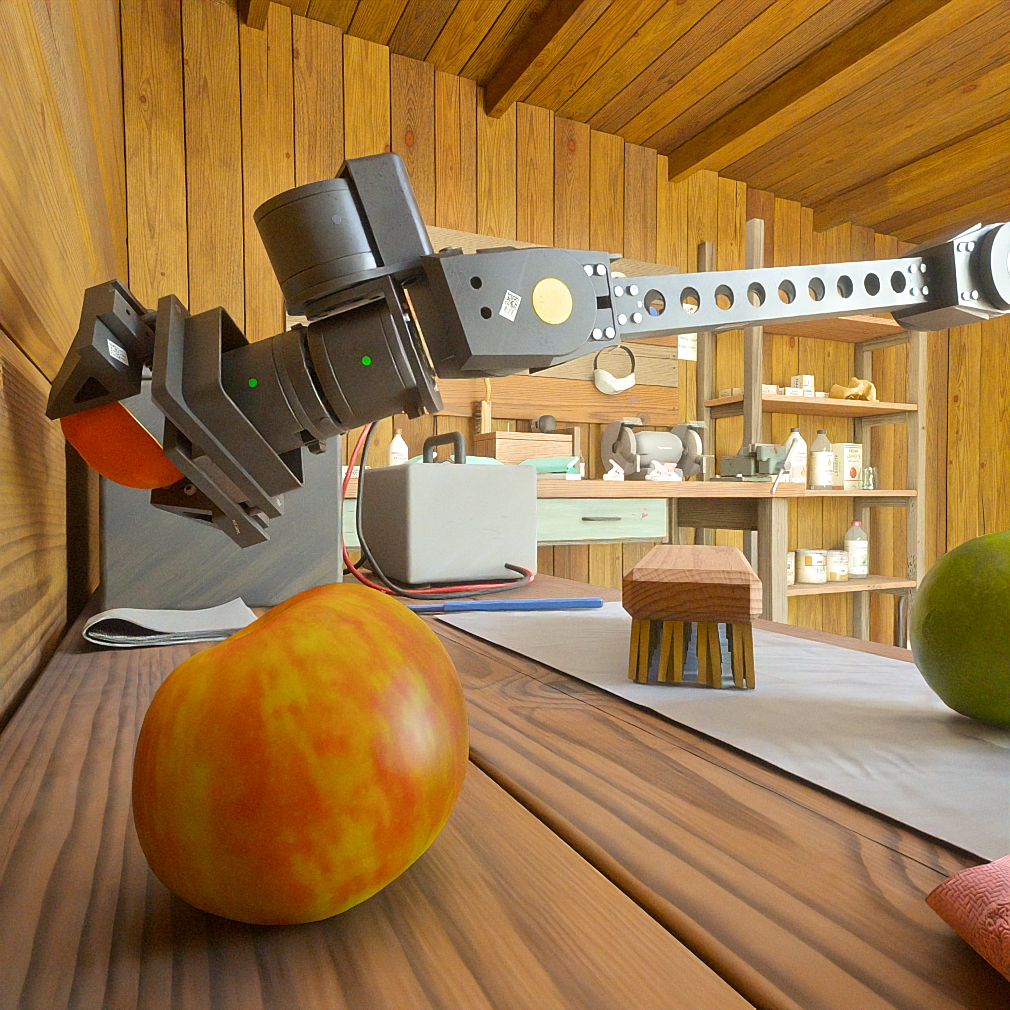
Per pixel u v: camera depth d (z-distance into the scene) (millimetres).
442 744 160
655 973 141
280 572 603
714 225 2938
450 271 354
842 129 2593
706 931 155
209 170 2135
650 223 2804
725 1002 134
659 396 2808
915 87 2345
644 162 2788
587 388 2668
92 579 778
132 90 2051
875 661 395
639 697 322
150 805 146
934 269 549
